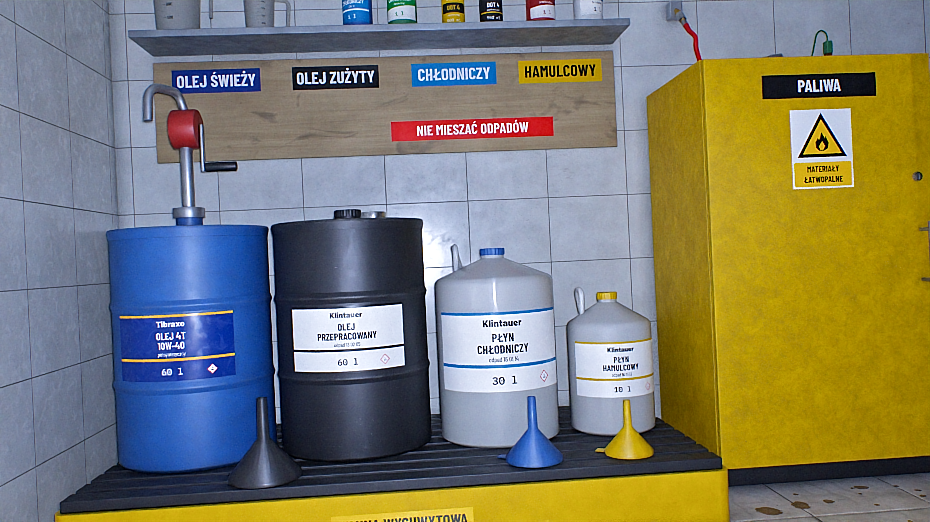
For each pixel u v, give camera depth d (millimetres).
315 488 1579
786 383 1887
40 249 1747
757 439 1882
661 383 2304
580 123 2317
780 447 1886
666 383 2258
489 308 1802
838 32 2383
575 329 1922
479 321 1806
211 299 1739
